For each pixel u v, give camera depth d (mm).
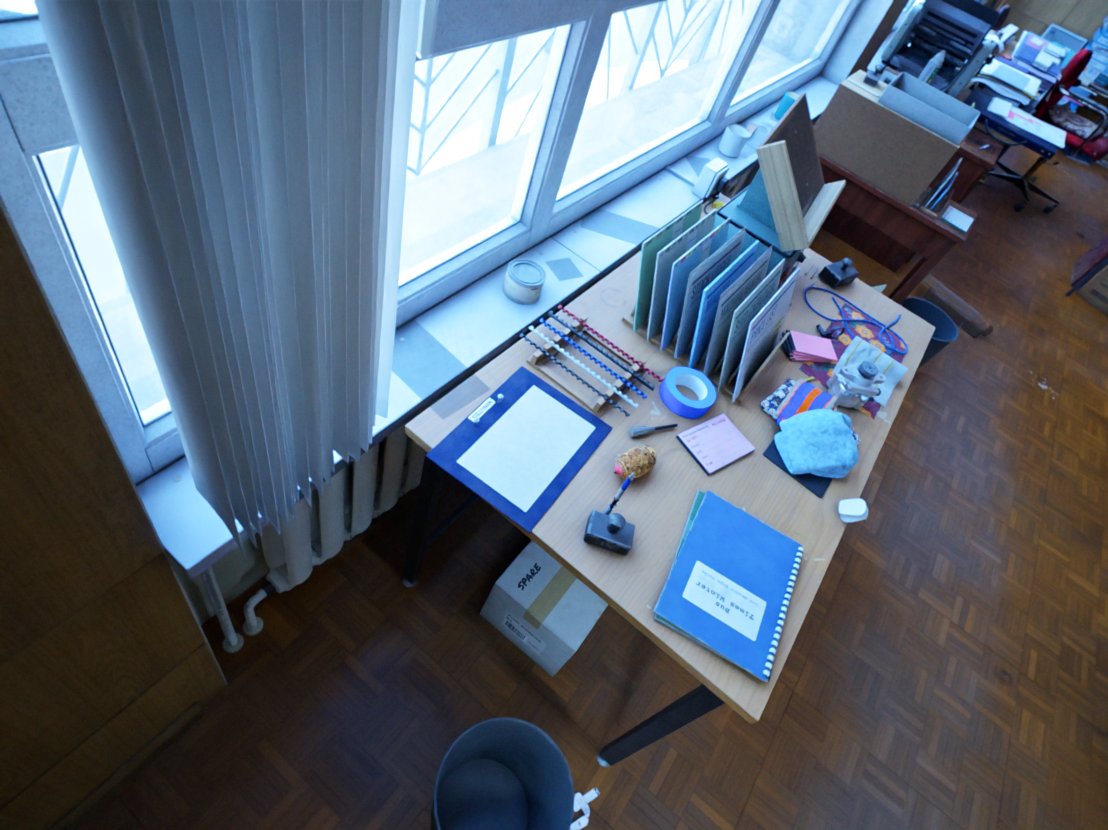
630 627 1808
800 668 1867
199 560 924
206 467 735
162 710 1260
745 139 2183
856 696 1857
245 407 654
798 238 1552
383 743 1469
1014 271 3952
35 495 672
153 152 416
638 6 1297
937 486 2521
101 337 764
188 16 374
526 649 1661
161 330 570
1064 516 2609
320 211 542
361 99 511
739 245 1513
